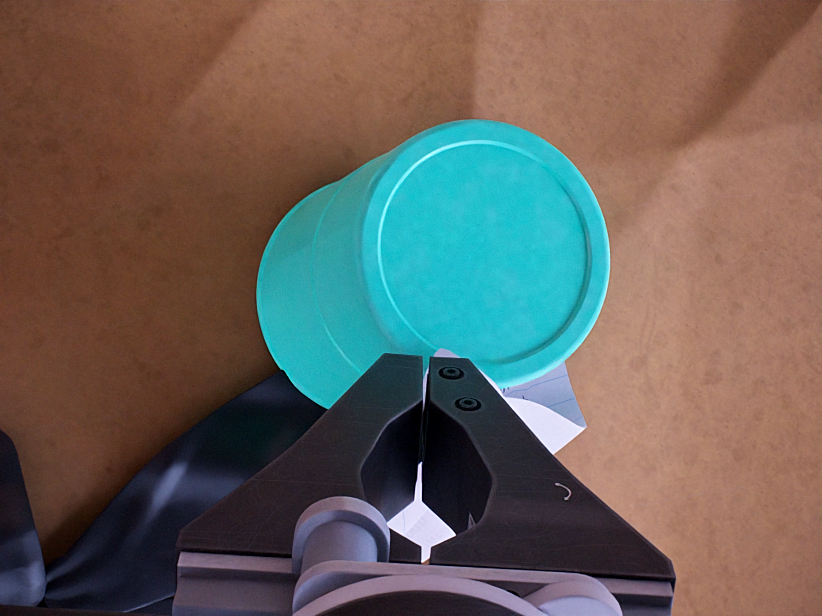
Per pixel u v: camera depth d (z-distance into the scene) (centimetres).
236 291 40.2
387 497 27.8
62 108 39.1
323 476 24.9
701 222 44.8
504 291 31.9
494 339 31.7
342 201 33.3
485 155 32.1
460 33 42.8
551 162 32.5
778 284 45.5
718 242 44.9
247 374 40.1
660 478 43.7
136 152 39.6
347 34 41.8
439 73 42.5
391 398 27.8
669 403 44.0
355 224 31.1
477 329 31.6
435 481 28.3
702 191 44.9
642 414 43.7
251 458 39.4
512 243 32.1
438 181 31.7
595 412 43.2
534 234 32.3
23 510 36.4
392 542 23.1
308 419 40.2
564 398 42.6
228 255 40.2
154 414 39.3
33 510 38.1
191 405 39.6
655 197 44.4
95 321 39.0
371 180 31.3
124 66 39.7
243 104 40.7
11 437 38.1
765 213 45.5
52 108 39.1
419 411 27.9
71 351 38.7
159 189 39.8
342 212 32.7
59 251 38.8
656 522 43.5
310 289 34.6
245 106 40.7
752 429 44.8
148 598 38.4
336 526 21.7
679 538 43.7
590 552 23.2
